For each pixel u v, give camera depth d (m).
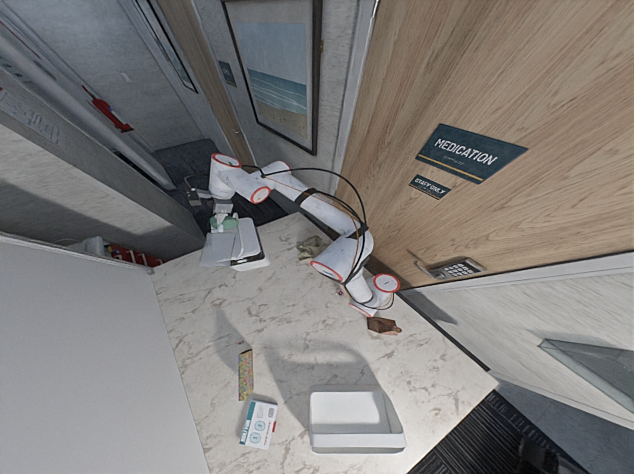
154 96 2.884
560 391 0.703
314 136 0.848
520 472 0.950
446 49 0.362
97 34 2.191
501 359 0.860
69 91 1.637
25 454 0.337
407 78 0.442
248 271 1.011
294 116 0.880
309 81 0.671
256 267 1.004
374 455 0.586
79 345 0.521
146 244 1.532
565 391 0.684
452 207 0.564
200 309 0.892
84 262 0.723
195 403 0.680
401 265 1.015
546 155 0.349
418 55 0.400
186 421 0.626
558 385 0.692
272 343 0.791
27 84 1.746
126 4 2.097
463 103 0.393
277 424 0.638
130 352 0.629
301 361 0.748
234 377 0.723
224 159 0.450
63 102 1.555
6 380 0.376
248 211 2.392
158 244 1.602
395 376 0.707
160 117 3.143
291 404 0.668
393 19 0.394
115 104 2.759
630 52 0.238
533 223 0.432
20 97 0.890
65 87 1.619
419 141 0.514
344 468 0.572
